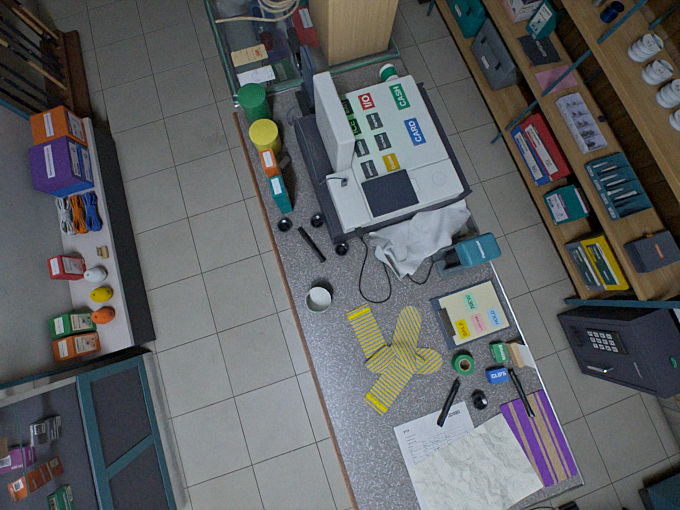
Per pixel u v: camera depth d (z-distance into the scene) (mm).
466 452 681
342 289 753
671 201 1222
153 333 1607
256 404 1554
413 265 750
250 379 1577
